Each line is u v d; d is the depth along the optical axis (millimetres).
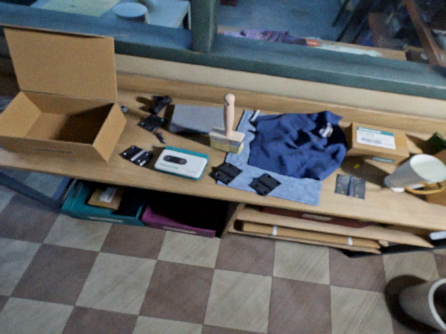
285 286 1328
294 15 2904
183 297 1263
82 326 1167
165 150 661
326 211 636
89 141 691
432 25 1372
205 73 720
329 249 1453
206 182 654
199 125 730
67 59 606
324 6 3082
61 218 1430
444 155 664
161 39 664
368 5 2234
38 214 1433
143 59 703
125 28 679
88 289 1250
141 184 636
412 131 814
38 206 1458
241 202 714
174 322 1203
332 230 914
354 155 724
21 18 667
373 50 1152
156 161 677
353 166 719
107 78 626
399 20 1863
